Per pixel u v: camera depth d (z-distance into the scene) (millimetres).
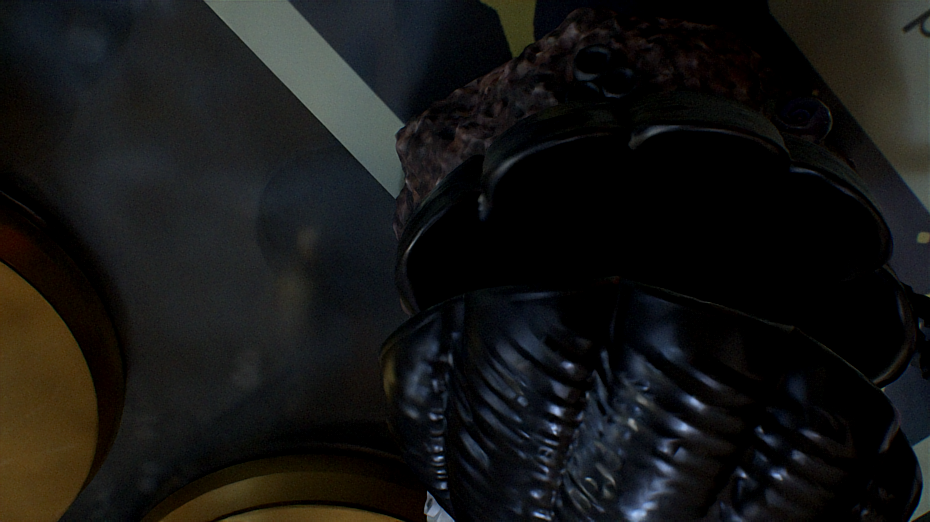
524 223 309
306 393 385
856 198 297
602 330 271
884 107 353
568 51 330
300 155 357
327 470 382
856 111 354
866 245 304
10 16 341
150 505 399
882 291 311
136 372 381
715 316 265
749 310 318
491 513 280
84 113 352
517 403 271
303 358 380
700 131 291
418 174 335
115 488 396
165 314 374
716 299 317
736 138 292
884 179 361
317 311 375
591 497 271
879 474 284
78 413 363
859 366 320
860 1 342
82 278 361
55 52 345
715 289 316
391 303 374
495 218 306
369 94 350
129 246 366
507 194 302
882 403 274
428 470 290
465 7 342
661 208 308
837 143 357
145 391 384
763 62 339
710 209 308
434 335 285
